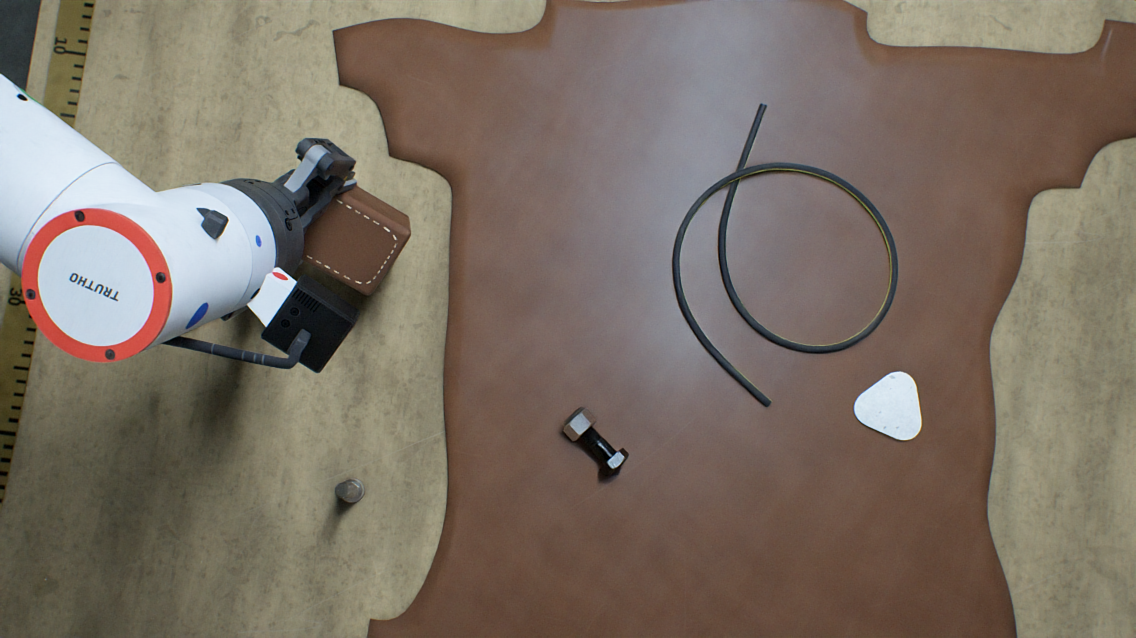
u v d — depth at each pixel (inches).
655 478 41.57
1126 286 42.44
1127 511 41.56
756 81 43.19
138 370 42.09
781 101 43.10
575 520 41.40
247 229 31.42
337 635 41.06
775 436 41.74
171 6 43.58
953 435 41.75
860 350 42.08
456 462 41.63
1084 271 42.50
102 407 41.94
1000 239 42.53
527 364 42.02
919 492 41.52
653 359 42.04
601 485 41.54
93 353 28.15
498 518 41.41
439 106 43.08
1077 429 41.87
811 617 41.04
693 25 43.42
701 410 41.84
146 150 42.98
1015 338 42.23
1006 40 43.44
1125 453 41.78
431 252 42.57
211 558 41.36
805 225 42.59
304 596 41.21
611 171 42.81
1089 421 41.90
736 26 43.42
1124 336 42.24
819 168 42.82
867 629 41.00
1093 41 43.43
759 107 42.89
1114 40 43.34
